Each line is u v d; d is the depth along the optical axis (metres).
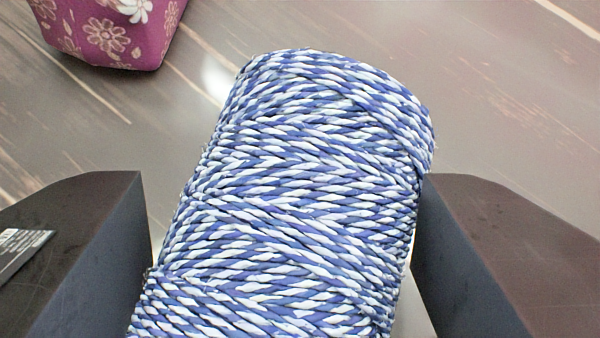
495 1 0.174
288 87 0.094
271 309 0.077
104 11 0.123
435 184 0.090
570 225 0.077
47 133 0.142
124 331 0.083
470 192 0.087
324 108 0.091
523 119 0.156
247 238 0.082
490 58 0.164
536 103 0.159
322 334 0.078
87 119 0.145
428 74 0.160
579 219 0.145
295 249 0.080
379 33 0.164
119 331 0.081
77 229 0.071
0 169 0.137
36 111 0.144
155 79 0.151
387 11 0.168
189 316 0.077
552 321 0.055
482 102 0.157
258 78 0.099
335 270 0.080
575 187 0.149
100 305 0.072
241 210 0.084
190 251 0.085
